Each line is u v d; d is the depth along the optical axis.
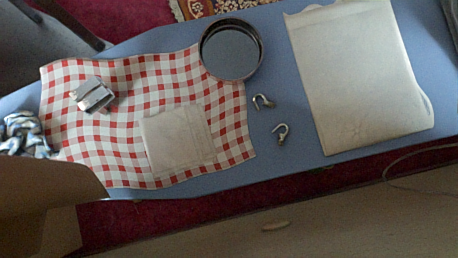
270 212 1.379
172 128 0.705
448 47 0.752
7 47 1.420
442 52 0.750
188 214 1.537
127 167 0.698
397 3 0.756
